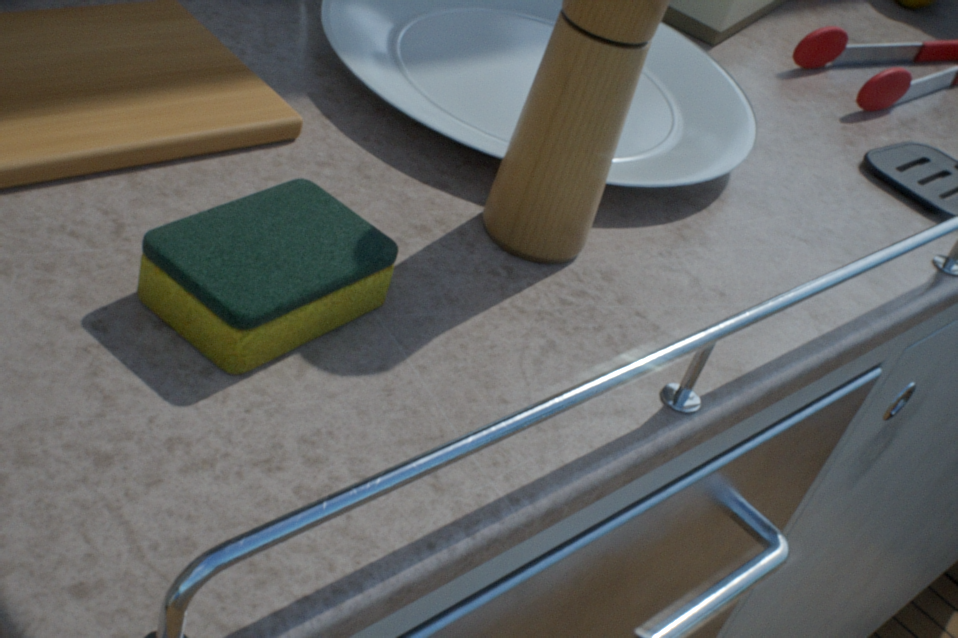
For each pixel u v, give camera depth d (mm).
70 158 543
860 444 841
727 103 772
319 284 487
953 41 994
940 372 873
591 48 533
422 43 746
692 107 772
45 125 554
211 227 497
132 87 600
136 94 596
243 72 642
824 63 911
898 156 808
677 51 818
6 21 617
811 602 1121
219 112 604
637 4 519
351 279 502
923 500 1199
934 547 1501
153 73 616
